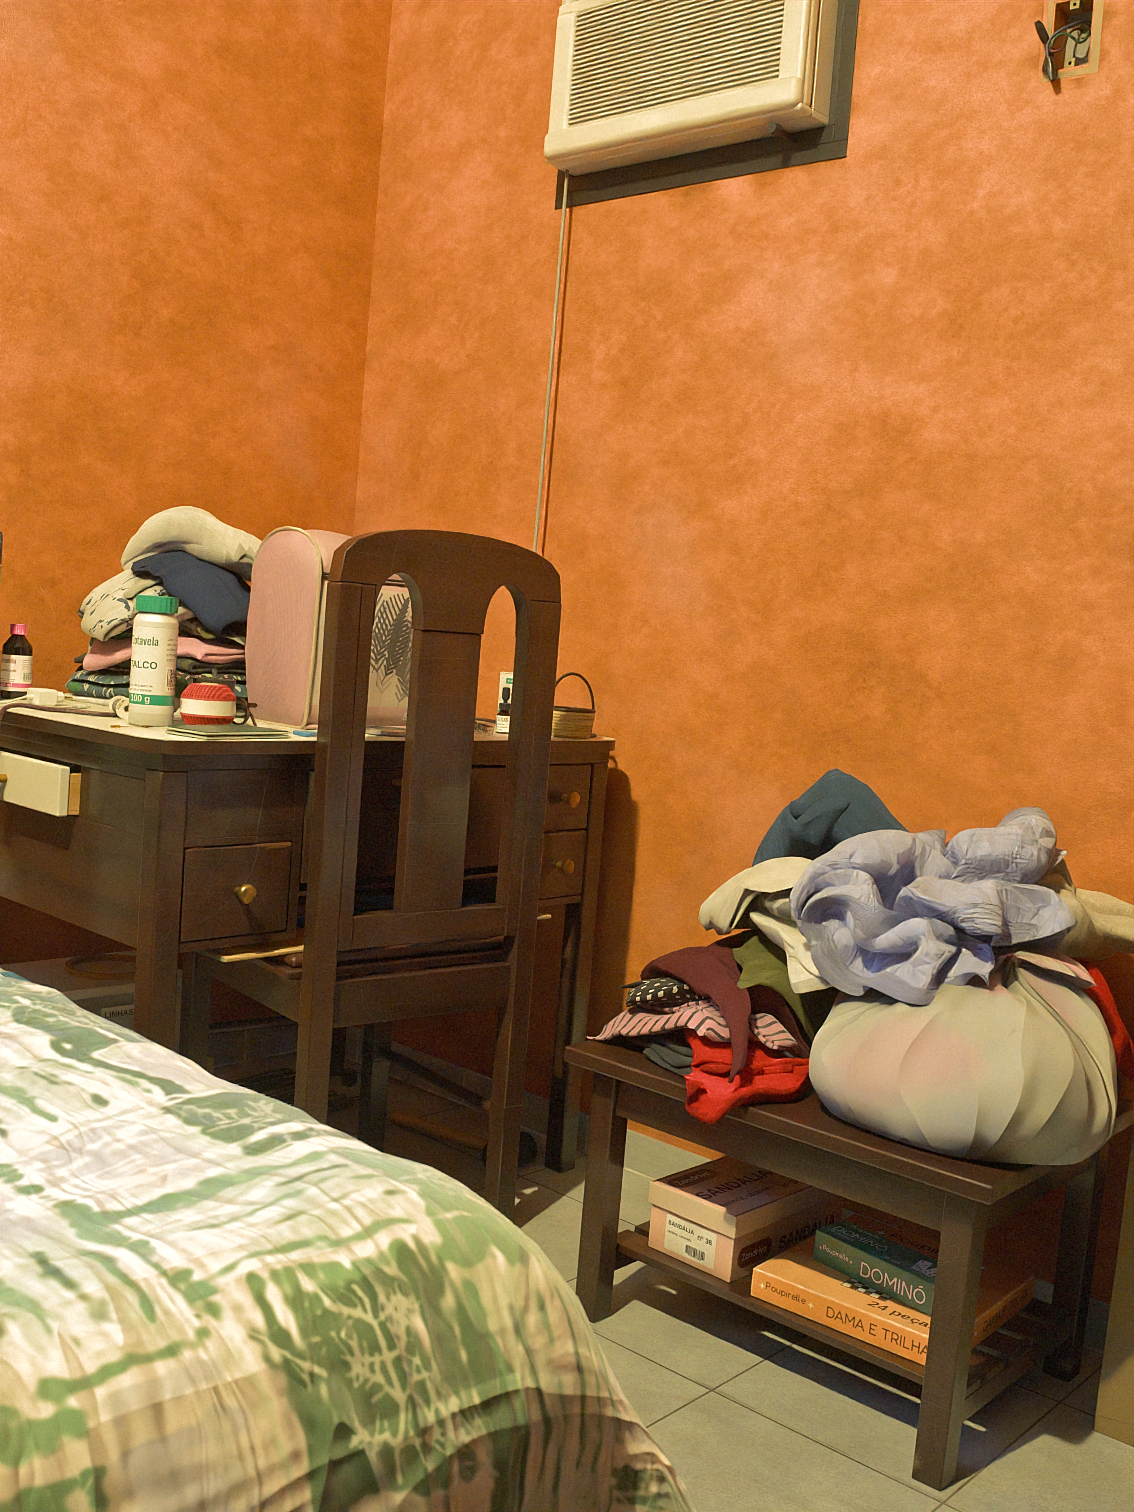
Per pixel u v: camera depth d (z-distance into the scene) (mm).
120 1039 721
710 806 2395
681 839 2436
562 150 2480
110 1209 533
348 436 2966
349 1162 579
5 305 2389
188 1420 430
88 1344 436
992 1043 1568
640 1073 1832
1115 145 1925
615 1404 572
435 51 2827
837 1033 1701
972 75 2063
